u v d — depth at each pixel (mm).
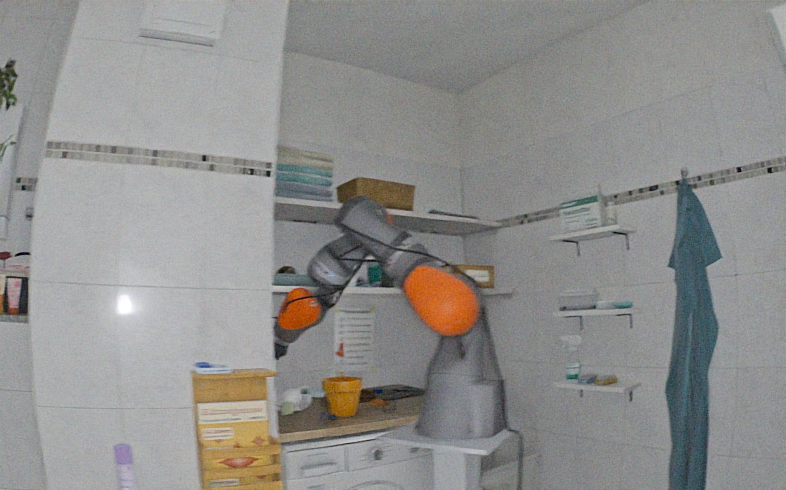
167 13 1172
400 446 1604
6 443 993
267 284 1358
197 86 1285
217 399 1220
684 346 1446
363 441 1531
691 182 1556
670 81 1623
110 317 1089
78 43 1068
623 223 1824
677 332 1504
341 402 1584
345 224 1456
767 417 1210
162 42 1225
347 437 1501
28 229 1288
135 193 1162
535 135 2266
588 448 1872
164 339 1169
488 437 1193
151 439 1104
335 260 1522
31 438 1051
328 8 1855
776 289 1243
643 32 1713
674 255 1607
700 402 1396
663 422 1582
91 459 993
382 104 2482
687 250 1493
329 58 2303
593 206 1866
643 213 1742
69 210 1047
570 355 2016
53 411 955
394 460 1583
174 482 1117
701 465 1337
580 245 2010
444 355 1316
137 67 1179
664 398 1594
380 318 2323
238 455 1140
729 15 1352
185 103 1262
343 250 1552
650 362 1670
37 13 1298
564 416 2008
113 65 1135
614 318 1837
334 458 1460
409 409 1716
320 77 2287
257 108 1392
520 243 2319
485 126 2576
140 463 1073
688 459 1355
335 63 2345
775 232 1255
